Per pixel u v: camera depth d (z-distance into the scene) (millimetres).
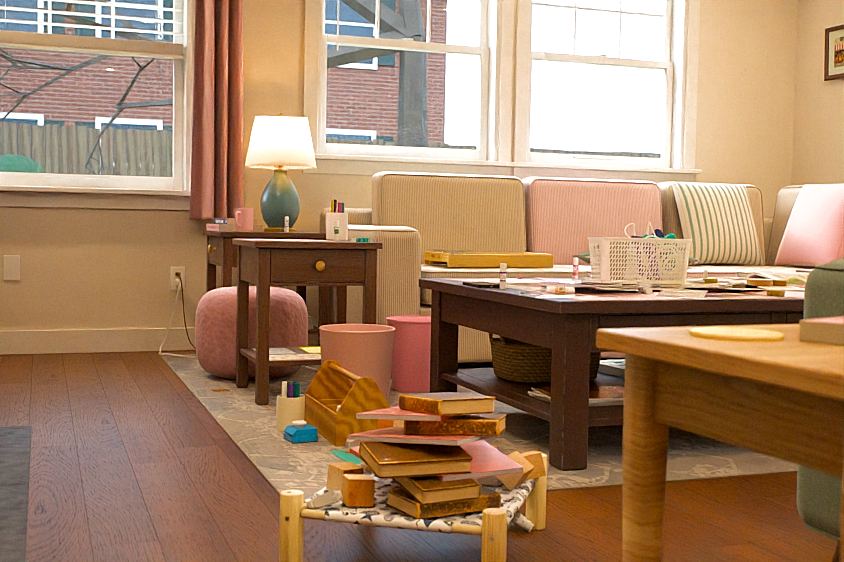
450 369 3551
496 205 5122
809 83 6120
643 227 5393
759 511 2378
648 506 1177
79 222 4913
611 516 2314
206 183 4946
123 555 1984
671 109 6060
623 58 5935
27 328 4862
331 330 3400
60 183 4956
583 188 5296
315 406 3159
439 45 5558
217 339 4044
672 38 6063
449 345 3545
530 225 5201
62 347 4905
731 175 6122
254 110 5160
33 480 2535
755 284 3481
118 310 4995
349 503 1918
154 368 4467
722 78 6064
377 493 2044
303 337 4176
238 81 4969
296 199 4832
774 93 6192
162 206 5023
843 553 899
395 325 3896
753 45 6123
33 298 4863
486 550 1759
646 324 2761
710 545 2115
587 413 2708
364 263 3677
